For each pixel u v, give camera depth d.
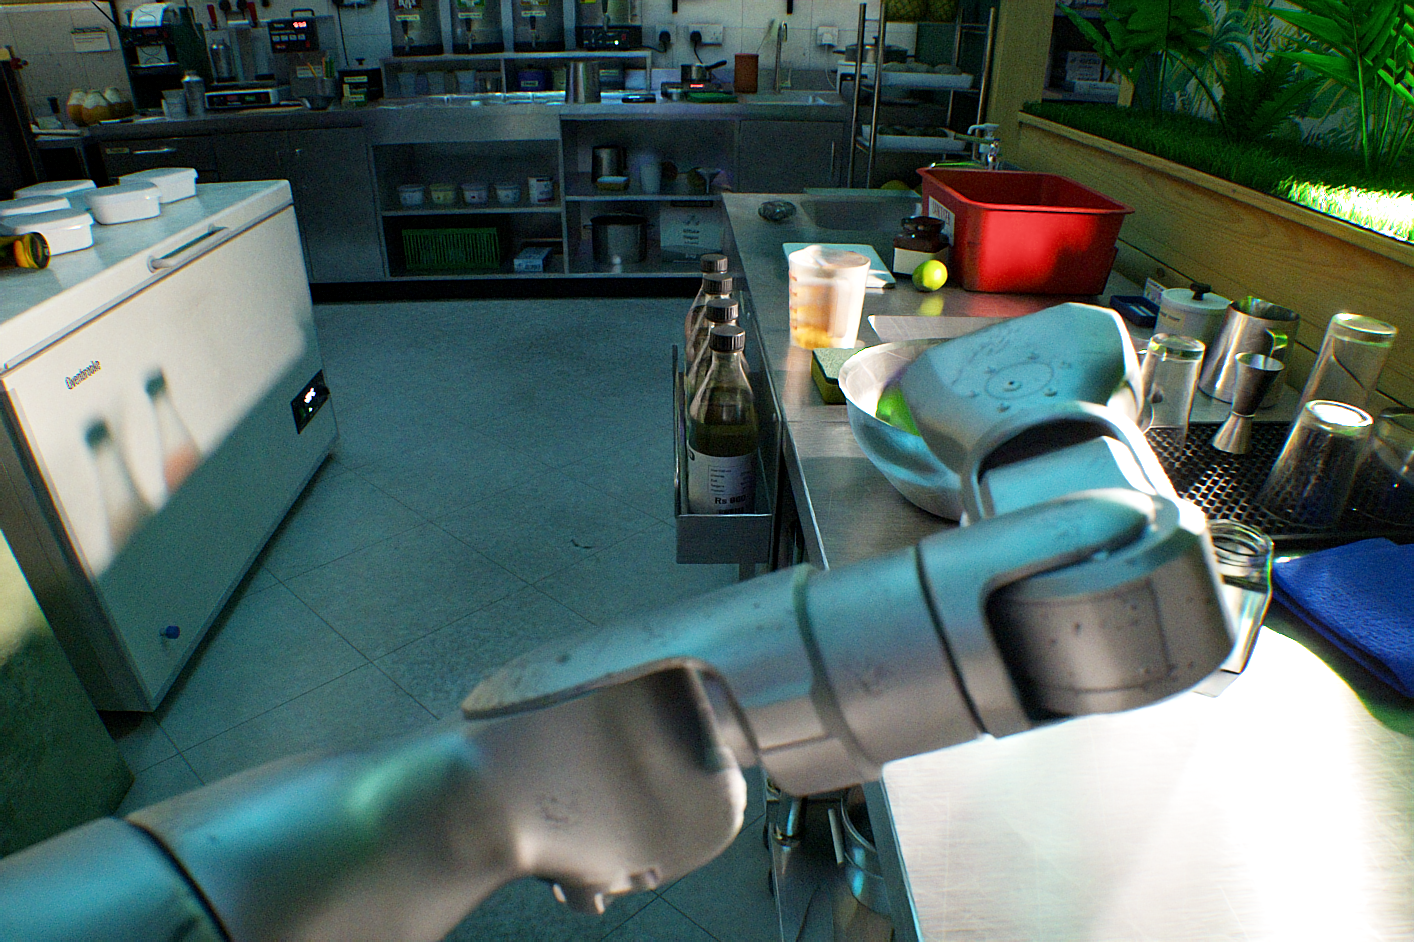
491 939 1.231
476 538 2.202
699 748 0.233
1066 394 0.291
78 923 0.144
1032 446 0.292
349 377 3.122
